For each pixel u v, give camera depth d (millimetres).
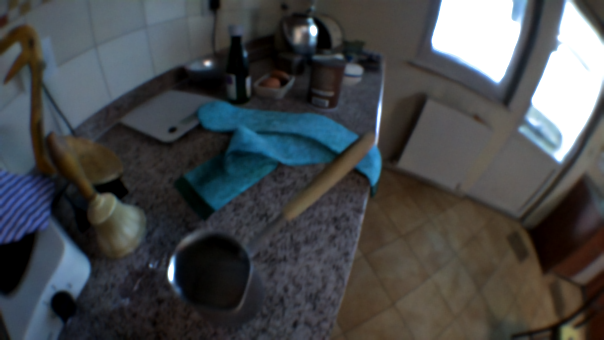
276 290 199
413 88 1215
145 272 191
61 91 228
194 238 152
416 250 1221
